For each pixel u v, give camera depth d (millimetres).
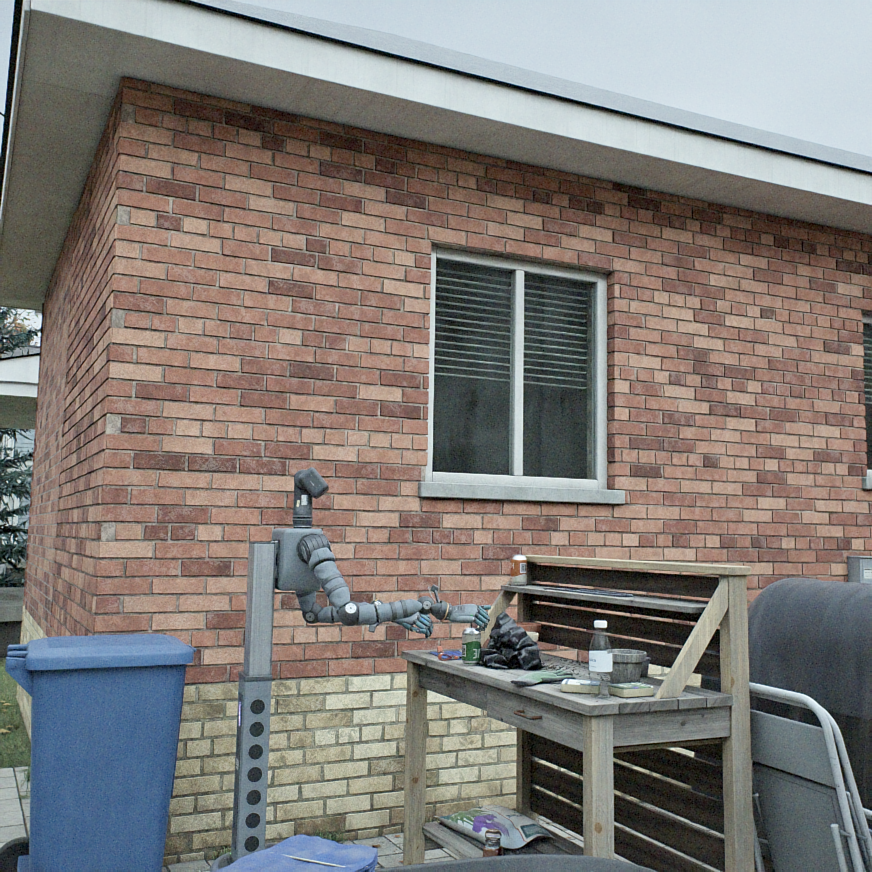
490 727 4684
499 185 4980
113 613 3979
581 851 3373
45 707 3331
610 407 5222
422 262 4744
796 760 2741
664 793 3121
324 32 4445
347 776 4345
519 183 5036
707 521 5392
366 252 4615
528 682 2882
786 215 5825
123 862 3410
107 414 4038
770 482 5612
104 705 3403
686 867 3011
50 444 6615
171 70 4132
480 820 3496
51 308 7356
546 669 3254
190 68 4110
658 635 3191
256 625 3361
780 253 5819
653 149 4931
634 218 5349
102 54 4012
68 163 5205
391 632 4498
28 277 7582
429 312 4736
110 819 3398
